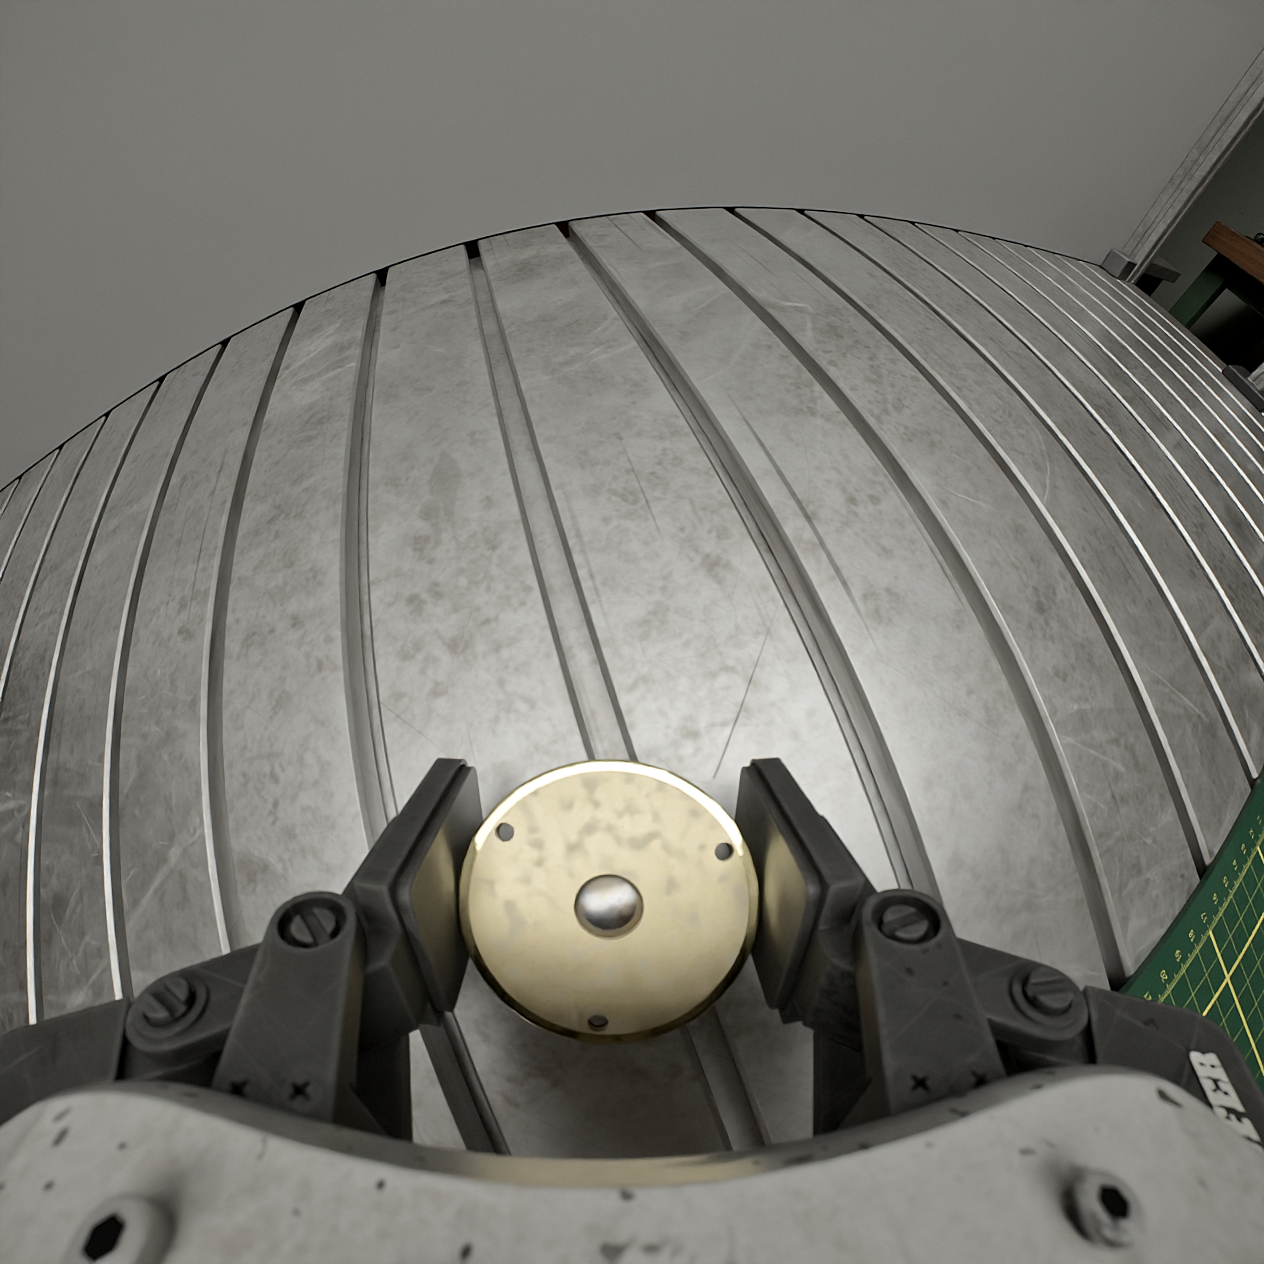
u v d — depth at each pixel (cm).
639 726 11.2
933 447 14.9
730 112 18.4
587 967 6.5
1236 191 39.9
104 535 14.8
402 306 19.7
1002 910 8.8
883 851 9.8
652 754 10.9
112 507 15.5
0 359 12.7
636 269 20.1
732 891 7.1
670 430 15.0
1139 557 13.6
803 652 11.8
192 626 12.5
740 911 6.9
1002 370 17.8
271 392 18.9
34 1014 6.6
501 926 6.7
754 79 16.4
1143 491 14.7
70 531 15.2
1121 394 18.2
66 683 11.6
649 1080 7.8
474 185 19.7
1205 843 8.5
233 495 15.1
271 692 11.6
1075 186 22.2
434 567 13.0
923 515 14.4
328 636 12.3
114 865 9.3
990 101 16.7
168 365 20.2
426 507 13.9
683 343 17.1
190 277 16.6
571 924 6.8
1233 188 40.1
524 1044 8.1
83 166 9.0
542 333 17.6
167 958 8.1
